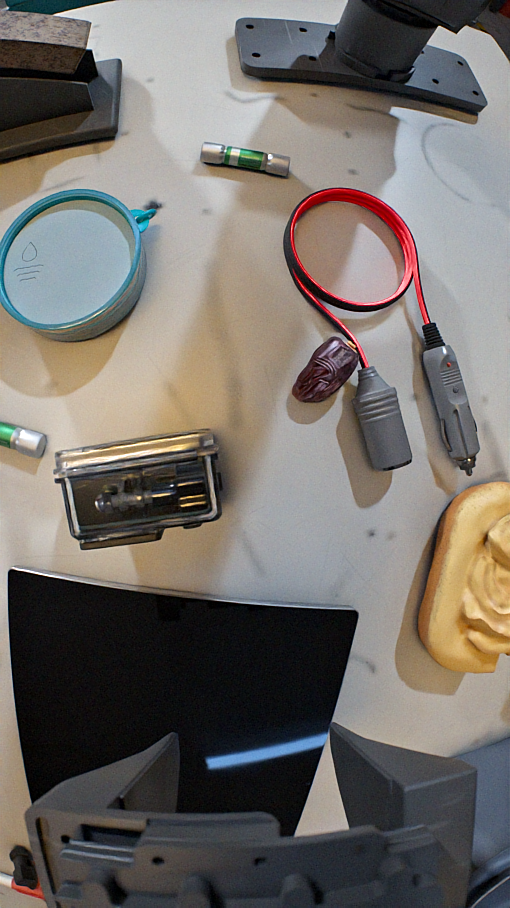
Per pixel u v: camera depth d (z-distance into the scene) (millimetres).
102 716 222
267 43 196
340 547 240
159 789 110
